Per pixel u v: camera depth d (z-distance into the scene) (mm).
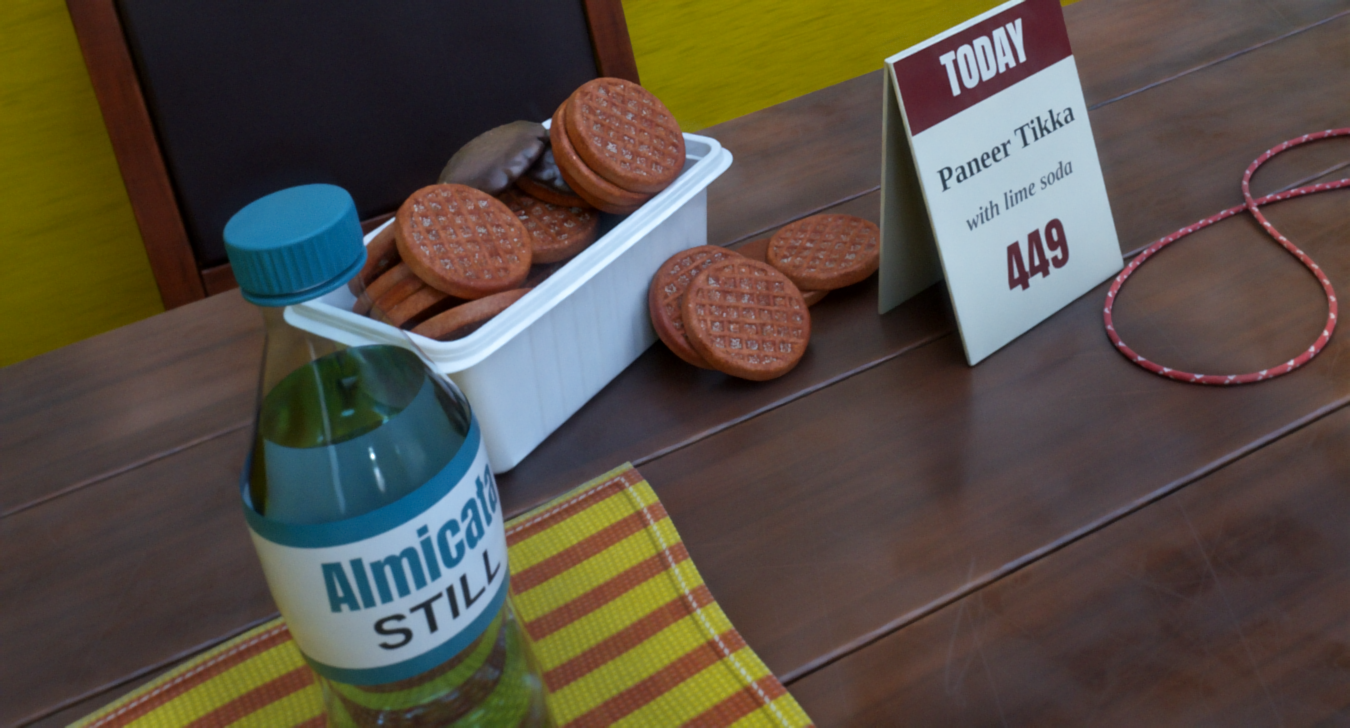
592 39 1277
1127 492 550
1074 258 667
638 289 660
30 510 636
